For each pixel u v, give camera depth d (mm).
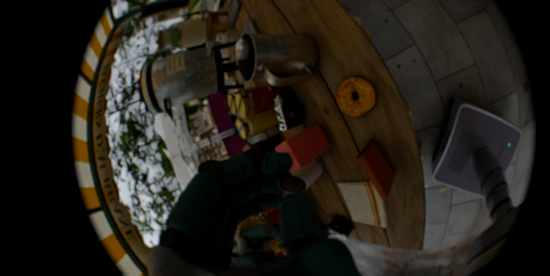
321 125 383
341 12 210
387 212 305
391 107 228
